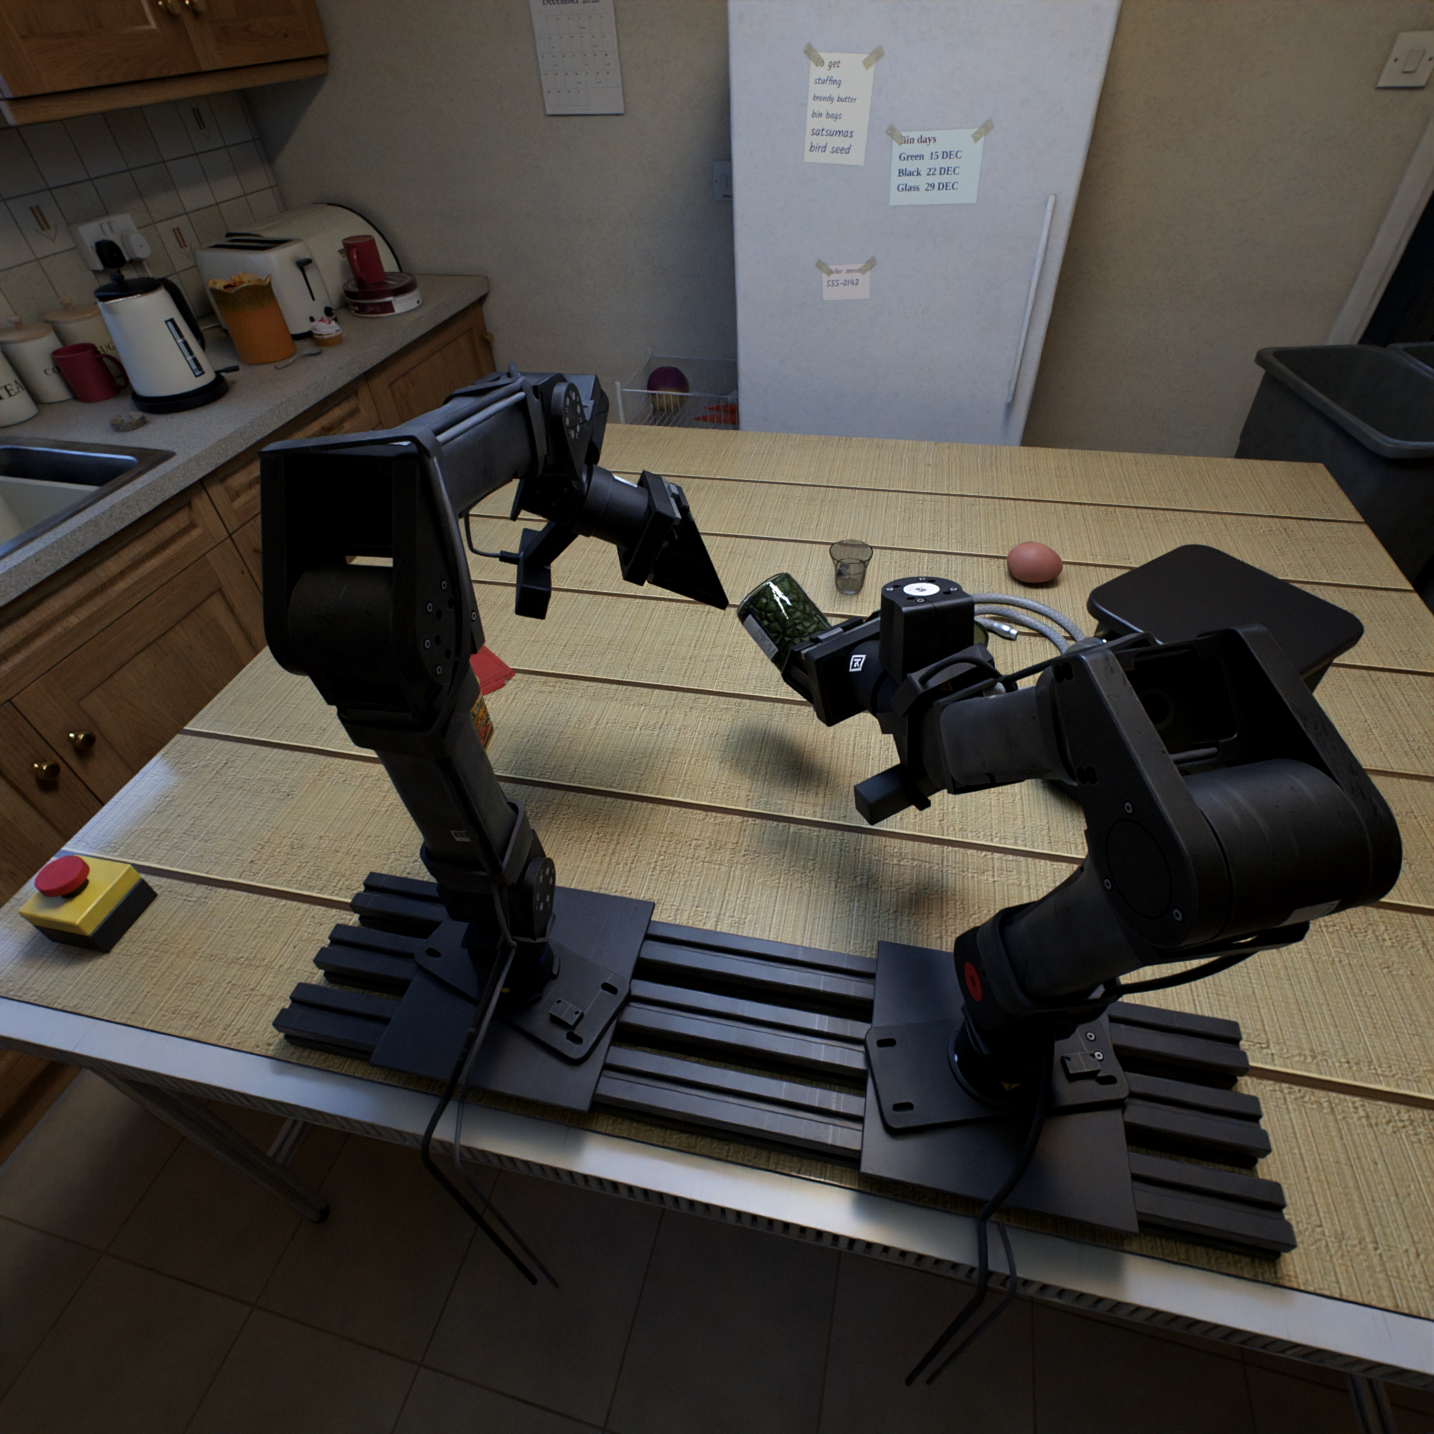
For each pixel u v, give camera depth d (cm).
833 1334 120.0
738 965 68.4
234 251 183.2
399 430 38.0
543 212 214.7
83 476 152.5
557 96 195.0
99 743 140.6
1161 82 166.9
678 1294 124.4
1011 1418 112.4
